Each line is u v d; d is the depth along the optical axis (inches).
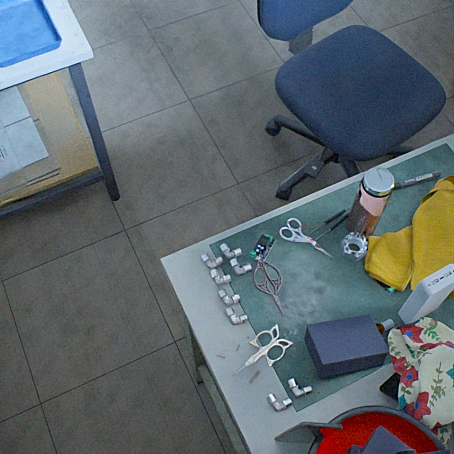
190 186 83.71
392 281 41.87
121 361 70.99
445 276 36.88
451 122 89.70
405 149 82.15
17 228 80.28
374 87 69.66
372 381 39.23
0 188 73.98
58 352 71.52
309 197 46.56
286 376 39.32
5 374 70.14
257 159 86.06
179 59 96.30
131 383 69.64
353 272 43.17
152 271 77.01
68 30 57.89
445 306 41.81
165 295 75.30
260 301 42.03
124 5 103.05
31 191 74.59
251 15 101.67
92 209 81.80
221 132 88.61
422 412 35.91
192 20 101.04
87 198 82.71
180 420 67.50
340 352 37.37
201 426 67.16
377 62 71.65
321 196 46.49
